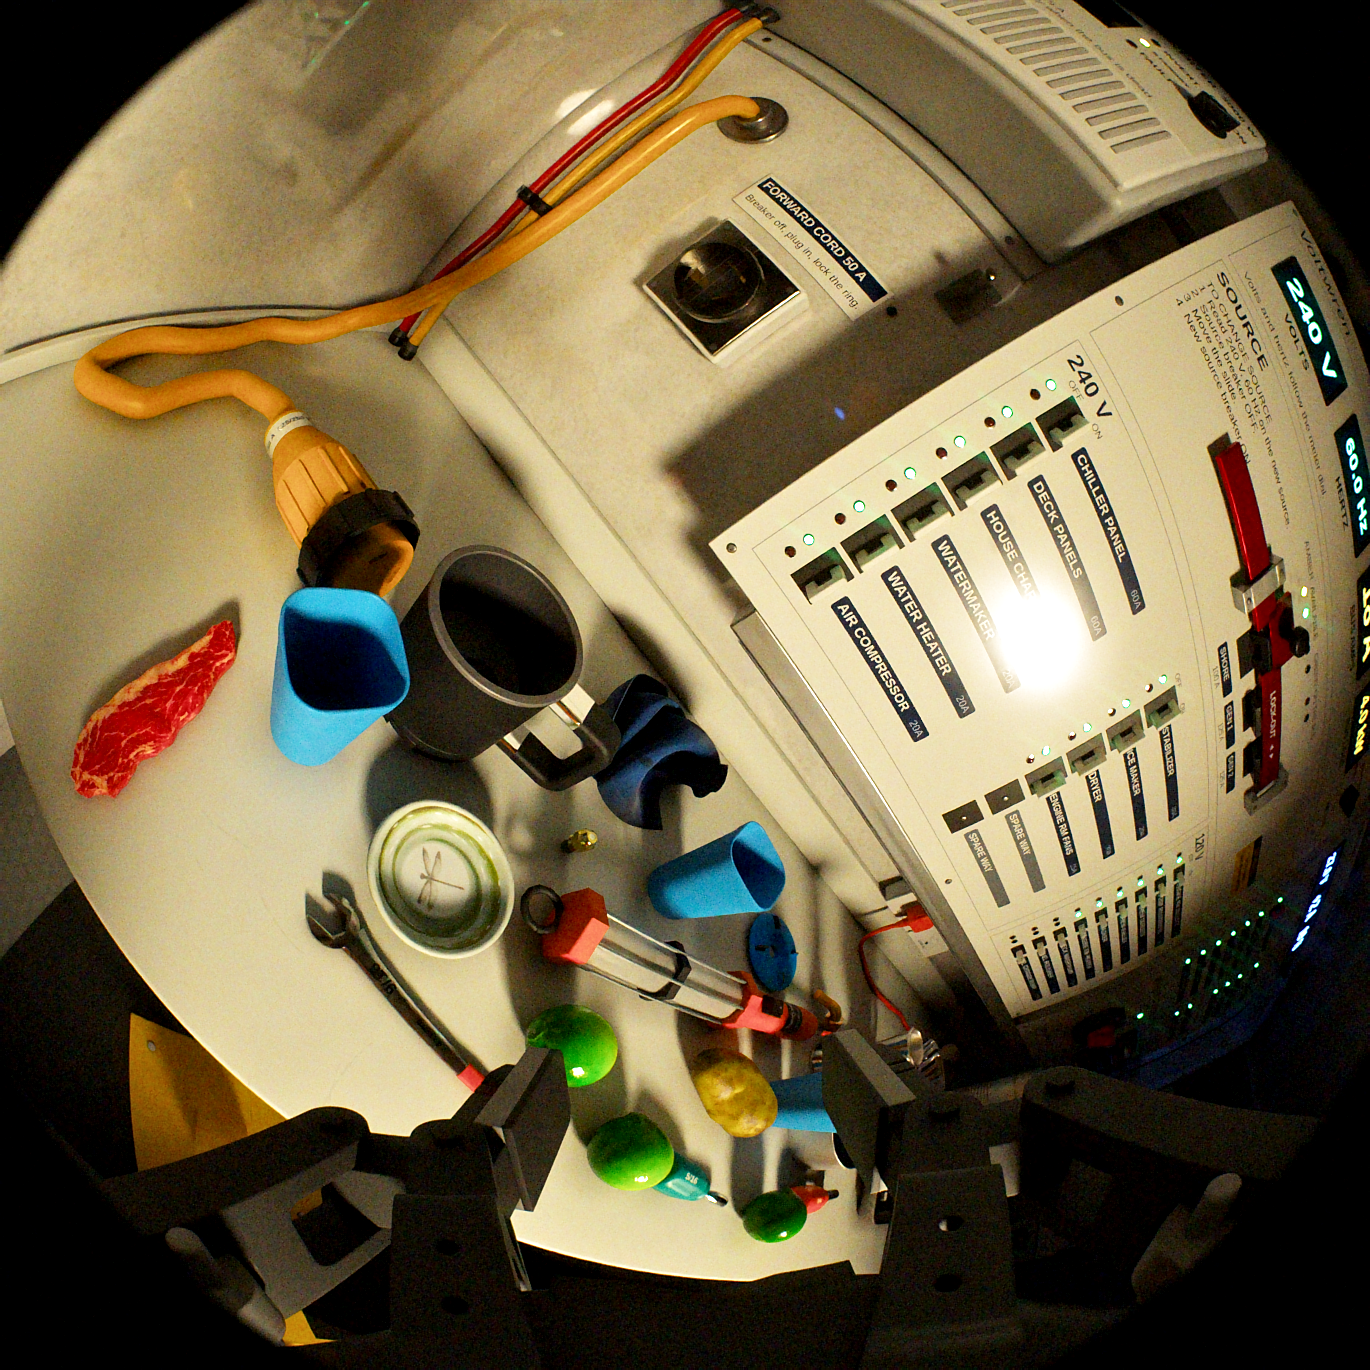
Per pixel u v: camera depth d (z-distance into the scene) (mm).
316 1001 164
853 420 407
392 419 406
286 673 160
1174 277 142
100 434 137
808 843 611
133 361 158
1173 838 318
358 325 343
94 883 90
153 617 169
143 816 131
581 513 512
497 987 251
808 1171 313
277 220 205
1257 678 230
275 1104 109
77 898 299
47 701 93
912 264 318
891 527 313
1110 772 323
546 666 330
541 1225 153
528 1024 250
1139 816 326
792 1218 212
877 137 254
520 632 343
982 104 134
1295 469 146
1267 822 258
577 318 431
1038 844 375
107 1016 235
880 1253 270
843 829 605
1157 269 147
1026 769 351
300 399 314
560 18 146
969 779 372
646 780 448
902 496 302
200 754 174
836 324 370
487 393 479
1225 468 182
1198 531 221
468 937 244
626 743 415
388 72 127
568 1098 81
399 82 145
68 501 115
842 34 144
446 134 243
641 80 266
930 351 354
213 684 190
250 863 174
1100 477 243
